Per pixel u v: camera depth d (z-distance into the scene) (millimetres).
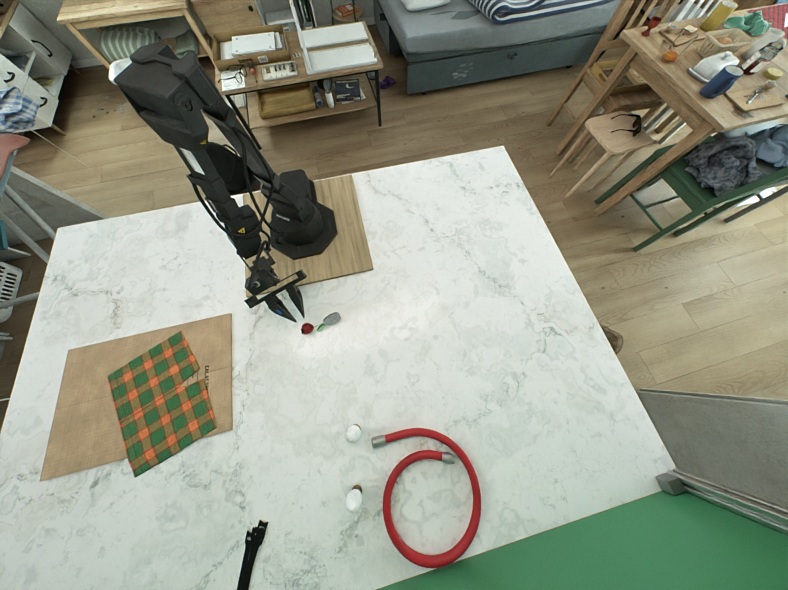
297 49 1702
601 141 1441
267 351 622
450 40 1846
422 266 709
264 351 622
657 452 551
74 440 548
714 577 345
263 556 485
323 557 485
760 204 1596
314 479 529
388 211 775
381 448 550
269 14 2280
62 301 665
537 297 678
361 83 2033
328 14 2472
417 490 524
